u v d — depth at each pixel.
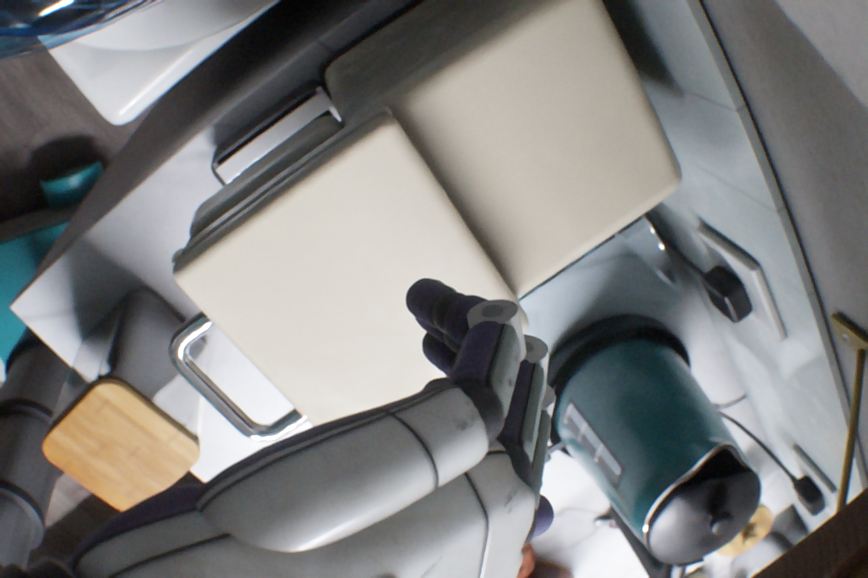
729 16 0.321
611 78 0.373
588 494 0.849
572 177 0.395
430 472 0.144
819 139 0.318
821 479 0.677
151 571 0.116
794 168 0.366
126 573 0.115
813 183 0.355
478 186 0.384
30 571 0.116
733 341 0.729
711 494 0.569
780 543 0.970
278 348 0.367
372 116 0.341
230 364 0.658
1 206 1.360
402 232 0.354
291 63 0.549
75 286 0.587
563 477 0.825
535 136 0.379
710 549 0.607
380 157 0.334
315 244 0.346
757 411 0.832
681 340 0.772
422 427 0.144
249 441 0.702
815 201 0.366
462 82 0.356
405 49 0.411
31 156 1.334
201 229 0.380
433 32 0.407
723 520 0.557
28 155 1.331
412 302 0.209
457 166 0.377
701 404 0.634
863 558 0.248
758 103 0.357
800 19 0.264
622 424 0.637
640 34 0.421
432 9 0.464
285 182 0.335
